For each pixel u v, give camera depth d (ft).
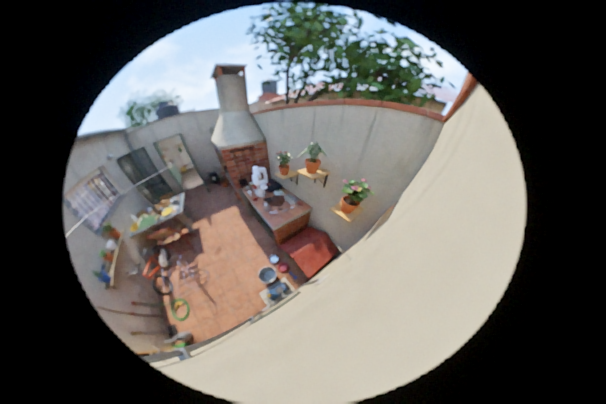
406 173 1.704
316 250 4.351
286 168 4.011
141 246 3.934
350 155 2.477
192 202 9.114
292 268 5.274
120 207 3.213
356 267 0.729
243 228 7.136
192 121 7.044
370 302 0.234
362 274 0.505
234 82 3.345
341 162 2.776
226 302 3.764
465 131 0.199
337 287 0.636
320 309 0.459
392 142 1.631
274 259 5.600
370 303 0.229
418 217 0.423
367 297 0.272
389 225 0.932
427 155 1.259
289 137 3.794
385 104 1.284
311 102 2.320
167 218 4.642
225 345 0.549
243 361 0.189
